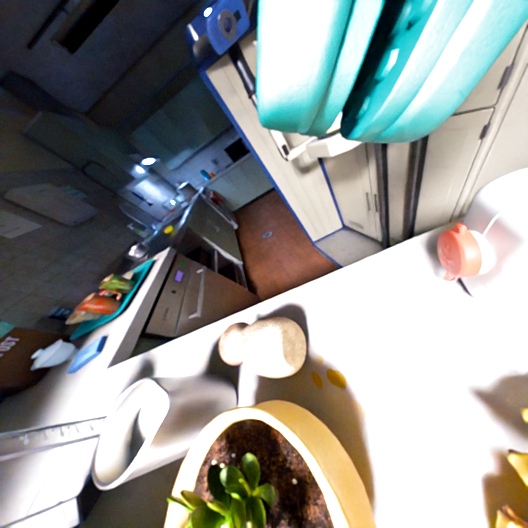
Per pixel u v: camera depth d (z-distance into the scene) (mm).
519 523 78
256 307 279
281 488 90
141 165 2139
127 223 1583
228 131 2933
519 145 378
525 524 78
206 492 103
